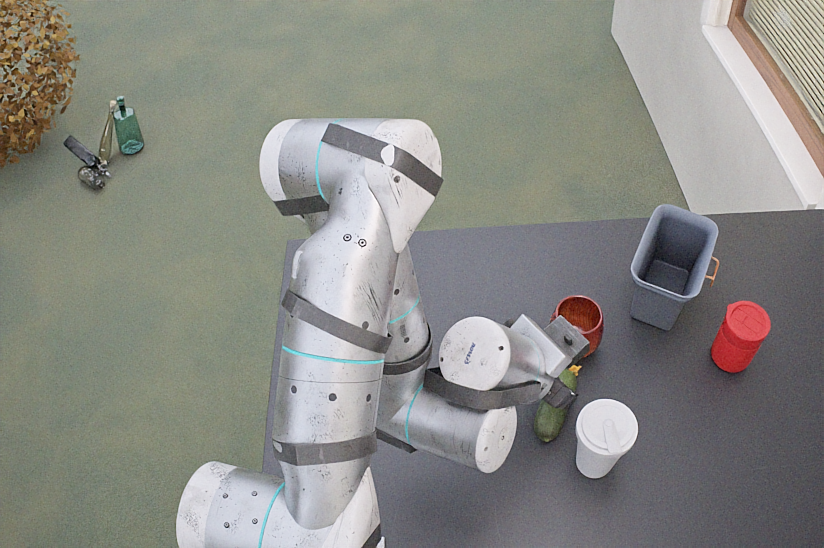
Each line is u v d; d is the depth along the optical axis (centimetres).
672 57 265.2
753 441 109.3
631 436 97.1
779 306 127.1
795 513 99.6
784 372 117.4
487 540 102.5
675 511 102.8
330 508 62.6
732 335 110.7
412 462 111.9
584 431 98.2
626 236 141.3
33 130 283.6
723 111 221.6
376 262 63.7
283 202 71.9
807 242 137.3
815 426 109.6
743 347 110.7
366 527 64.0
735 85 209.1
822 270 132.1
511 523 104.0
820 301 127.0
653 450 110.2
